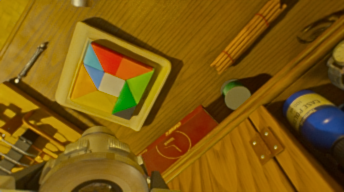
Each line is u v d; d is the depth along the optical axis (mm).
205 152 309
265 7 384
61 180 127
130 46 410
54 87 455
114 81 423
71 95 443
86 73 411
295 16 411
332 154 210
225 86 458
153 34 416
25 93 451
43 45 410
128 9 395
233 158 255
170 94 471
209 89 470
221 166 262
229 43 429
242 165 238
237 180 230
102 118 491
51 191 128
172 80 458
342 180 344
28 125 423
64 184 128
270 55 442
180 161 338
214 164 274
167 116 495
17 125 438
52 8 390
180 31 415
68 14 395
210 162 282
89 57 397
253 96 297
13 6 1000
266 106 280
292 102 263
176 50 431
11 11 1008
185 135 440
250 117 278
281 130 228
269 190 195
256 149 235
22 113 456
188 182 291
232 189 228
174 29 413
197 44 427
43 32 407
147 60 426
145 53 419
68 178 127
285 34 425
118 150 141
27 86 452
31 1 384
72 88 435
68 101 449
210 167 276
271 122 245
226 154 268
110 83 424
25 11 390
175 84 462
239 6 400
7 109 451
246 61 446
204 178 272
